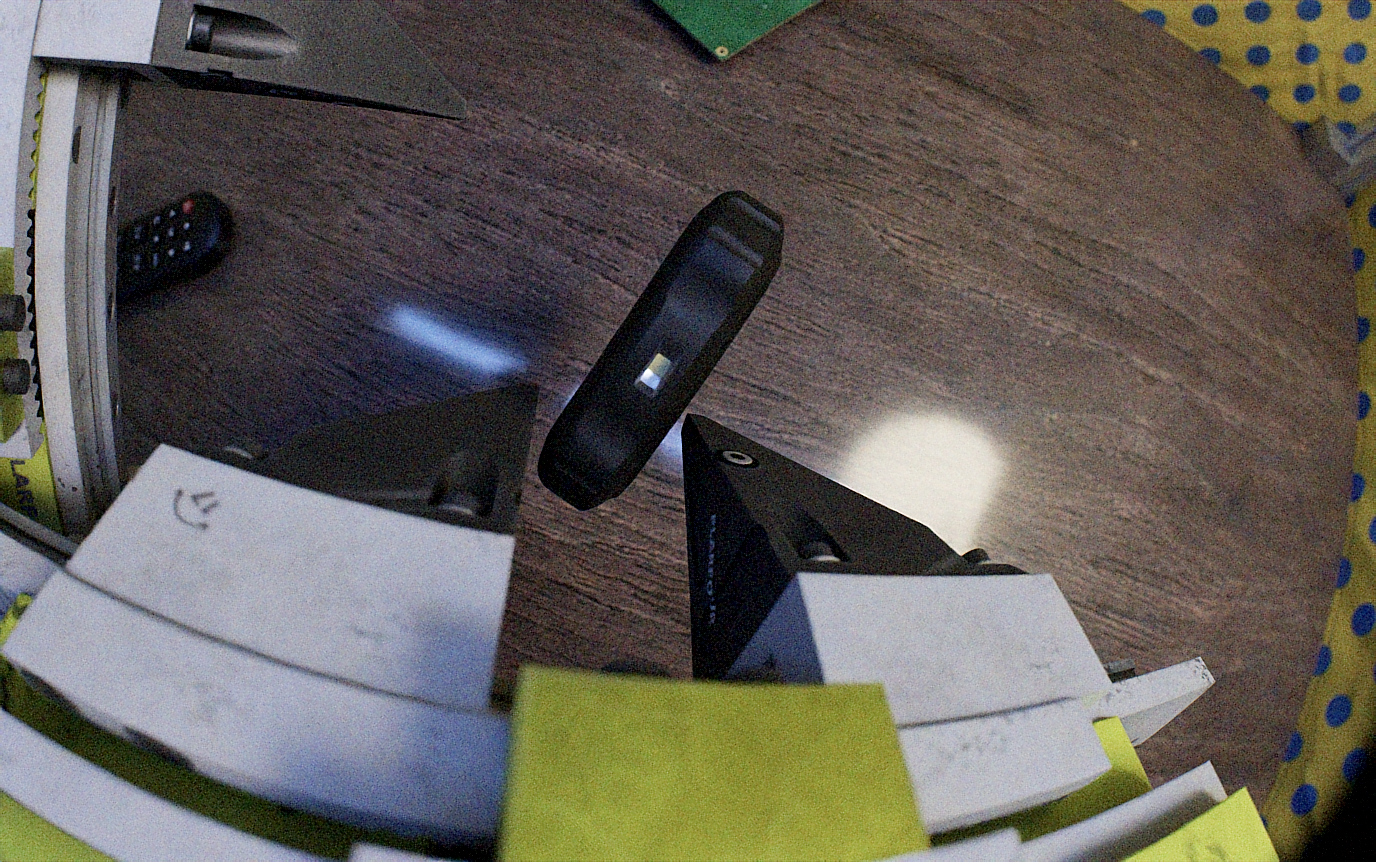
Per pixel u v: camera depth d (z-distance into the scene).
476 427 0.092
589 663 0.256
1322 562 0.214
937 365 0.287
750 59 0.347
